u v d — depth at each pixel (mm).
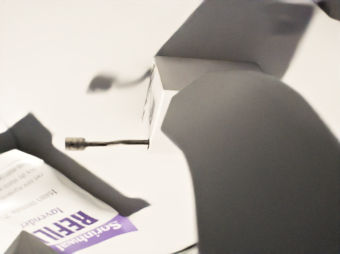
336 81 182
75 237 236
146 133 161
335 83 183
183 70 144
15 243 88
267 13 142
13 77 142
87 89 155
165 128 67
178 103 79
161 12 134
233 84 60
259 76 55
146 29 138
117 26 135
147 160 201
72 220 213
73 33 133
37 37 131
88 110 164
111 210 221
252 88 51
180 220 265
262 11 141
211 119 53
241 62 159
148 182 218
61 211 203
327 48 163
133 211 242
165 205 244
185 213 258
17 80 143
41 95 152
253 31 148
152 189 225
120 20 133
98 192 217
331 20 150
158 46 145
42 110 159
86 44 138
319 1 133
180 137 56
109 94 160
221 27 144
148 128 157
